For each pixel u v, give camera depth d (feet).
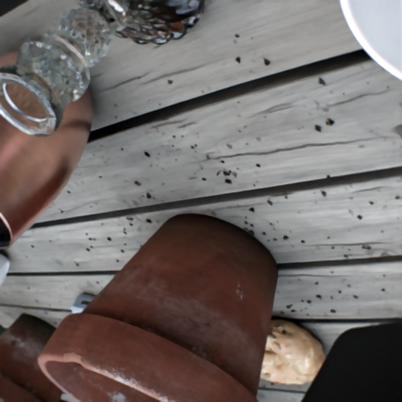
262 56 0.955
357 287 1.358
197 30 0.969
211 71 1.030
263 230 1.340
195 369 1.082
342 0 0.514
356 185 1.096
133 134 1.267
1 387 2.360
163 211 1.461
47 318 2.610
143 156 1.314
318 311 1.521
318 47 0.892
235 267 1.290
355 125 0.983
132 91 1.160
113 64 1.121
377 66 0.868
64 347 1.133
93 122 1.295
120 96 1.187
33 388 2.444
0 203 0.993
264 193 1.253
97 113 1.263
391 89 0.890
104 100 1.219
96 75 1.167
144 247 1.377
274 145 1.109
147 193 1.418
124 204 1.511
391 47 0.560
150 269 1.267
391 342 0.284
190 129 1.176
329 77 0.928
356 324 1.494
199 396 1.061
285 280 1.468
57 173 1.090
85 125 1.162
